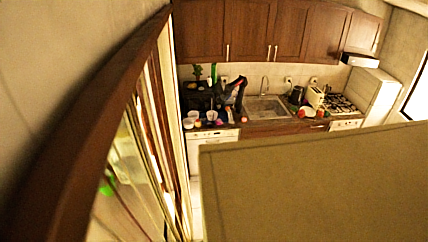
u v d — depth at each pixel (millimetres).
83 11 174
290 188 196
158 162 1961
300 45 1779
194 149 2197
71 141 110
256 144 253
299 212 173
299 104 2318
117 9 282
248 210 178
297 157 231
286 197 188
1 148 77
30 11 93
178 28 1562
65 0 136
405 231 133
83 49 184
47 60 124
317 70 2346
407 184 180
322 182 199
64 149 104
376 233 141
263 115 2437
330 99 2432
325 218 165
